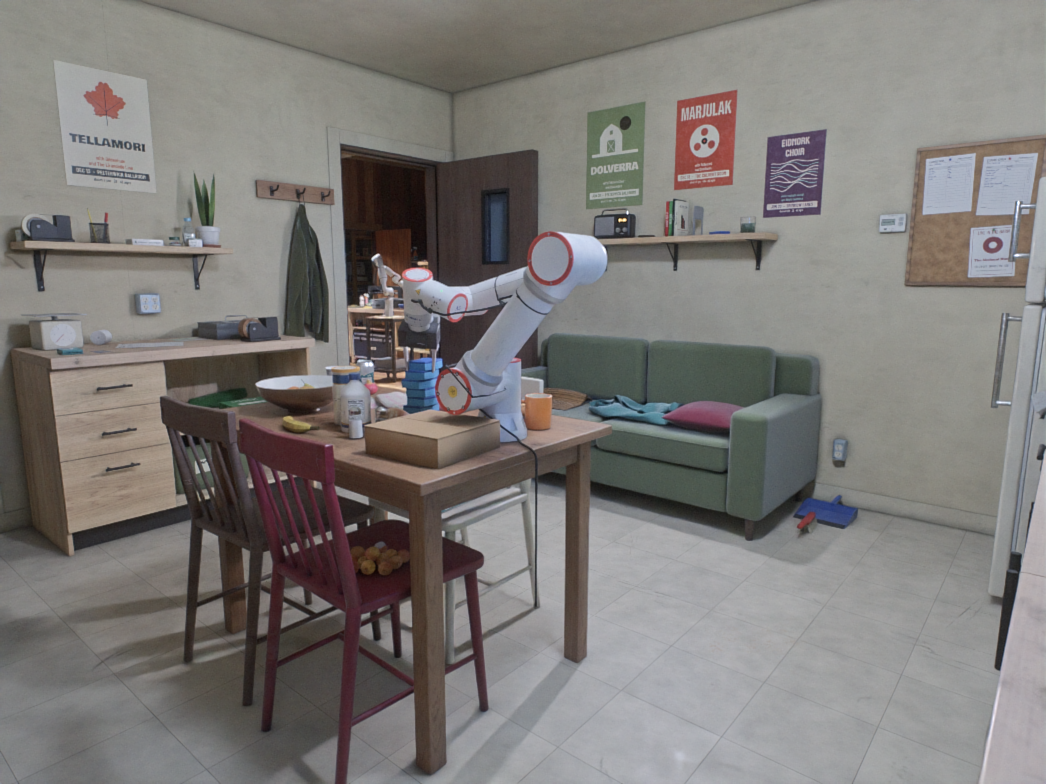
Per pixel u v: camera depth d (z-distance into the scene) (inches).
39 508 119.51
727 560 109.56
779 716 70.46
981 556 111.34
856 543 116.73
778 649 83.23
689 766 63.20
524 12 134.13
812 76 130.49
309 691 74.57
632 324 163.90
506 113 181.14
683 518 128.77
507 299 67.33
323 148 163.09
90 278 127.68
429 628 59.69
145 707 71.73
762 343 143.56
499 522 126.46
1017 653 18.84
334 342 171.45
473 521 79.67
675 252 153.79
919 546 115.47
